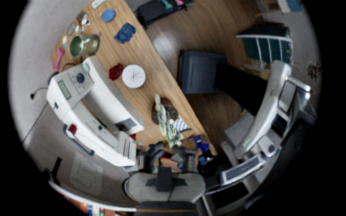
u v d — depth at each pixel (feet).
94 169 0.883
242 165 0.694
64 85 0.580
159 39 3.682
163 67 1.504
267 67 3.467
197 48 3.969
